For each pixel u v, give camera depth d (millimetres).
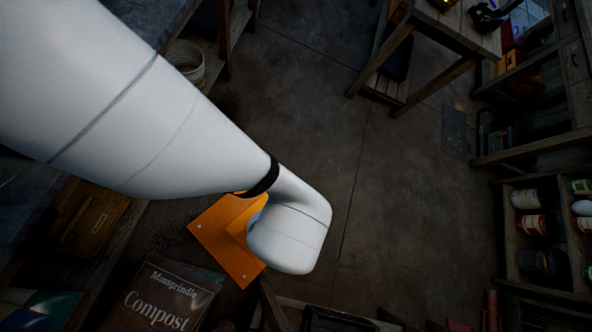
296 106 1686
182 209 1269
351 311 1393
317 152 1631
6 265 471
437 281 1635
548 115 2153
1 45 85
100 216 954
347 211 1573
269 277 1307
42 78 91
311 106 1726
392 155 1832
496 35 1215
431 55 2359
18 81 89
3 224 420
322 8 2062
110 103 106
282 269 239
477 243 1845
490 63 2281
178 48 1168
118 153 116
